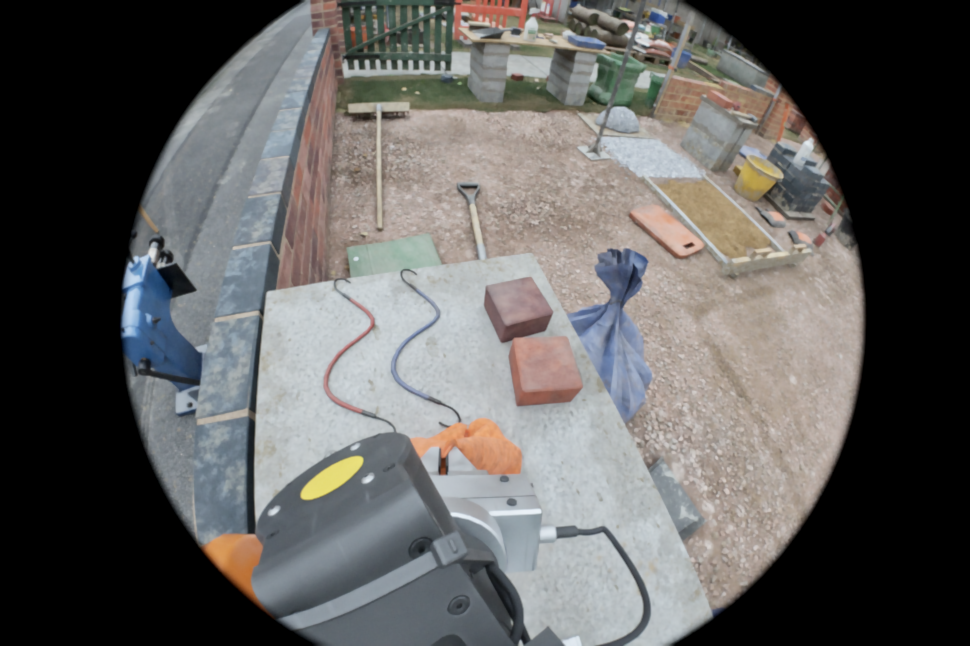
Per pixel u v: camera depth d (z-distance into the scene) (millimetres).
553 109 2849
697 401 1220
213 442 474
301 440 474
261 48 3748
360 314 623
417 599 73
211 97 2572
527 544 179
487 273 728
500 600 122
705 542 916
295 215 997
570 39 2602
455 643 83
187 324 1153
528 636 115
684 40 2463
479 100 2738
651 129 2907
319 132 1591
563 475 491
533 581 401
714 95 2304
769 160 2303
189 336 1124
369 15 2511
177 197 1611
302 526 80
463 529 156
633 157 2415
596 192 2041
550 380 514
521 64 3718
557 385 511
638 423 1143
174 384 937
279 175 921
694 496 1002
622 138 2613
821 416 1234
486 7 3735
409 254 1430
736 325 1495
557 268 1567
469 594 79
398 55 2827
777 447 1133
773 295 1674
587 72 2742
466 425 503
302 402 509
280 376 529
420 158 2051
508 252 1601
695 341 1404
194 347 1023
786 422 1202
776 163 2260
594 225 1821
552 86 3055
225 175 1761
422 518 76
